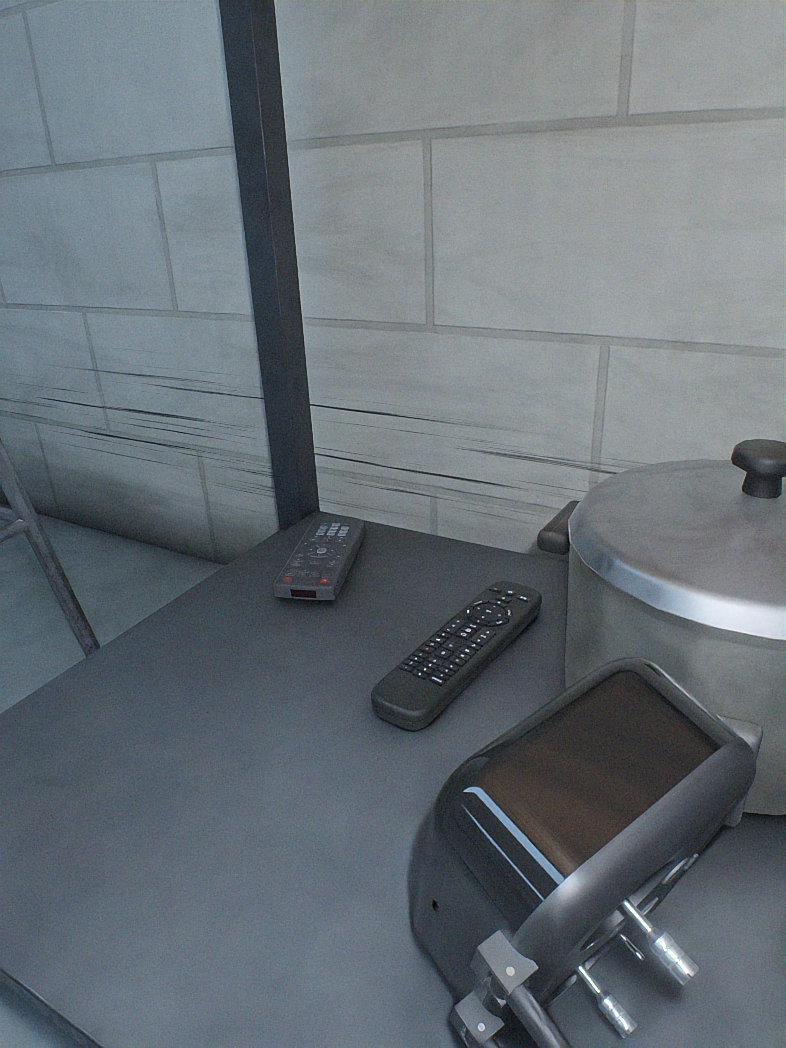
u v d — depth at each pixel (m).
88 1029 0.350
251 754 0.525
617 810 0.259
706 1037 0.335
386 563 0.779
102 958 0.384
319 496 1.005
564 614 0.674
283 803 0.481
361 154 0.773
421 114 0.724
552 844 0.252
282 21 0.755
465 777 0.275
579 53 0.632
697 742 0.277
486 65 0.675
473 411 0.833
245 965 0.379
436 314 0.806
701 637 0.381
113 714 0.570
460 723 0.546
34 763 0.523
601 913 0.245
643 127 0.632
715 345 0.676
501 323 0.773
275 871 0.433
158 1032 0.348
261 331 0.807
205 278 0.950
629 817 0.257
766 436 0.685
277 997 0.363
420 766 0.507
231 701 0.580
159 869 0.436
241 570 0.778
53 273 1.094
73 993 0.367
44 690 0.633
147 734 0.548
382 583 0.741
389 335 0.847
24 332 1.188
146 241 0.975
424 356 0.835
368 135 0.761
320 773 0.505
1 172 1.063
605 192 0.669
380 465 0.929
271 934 0.395
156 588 1.108
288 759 0.519
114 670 0.624
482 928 0.274
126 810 0.480
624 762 0.273
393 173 0.764
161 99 0.870
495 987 0.254
